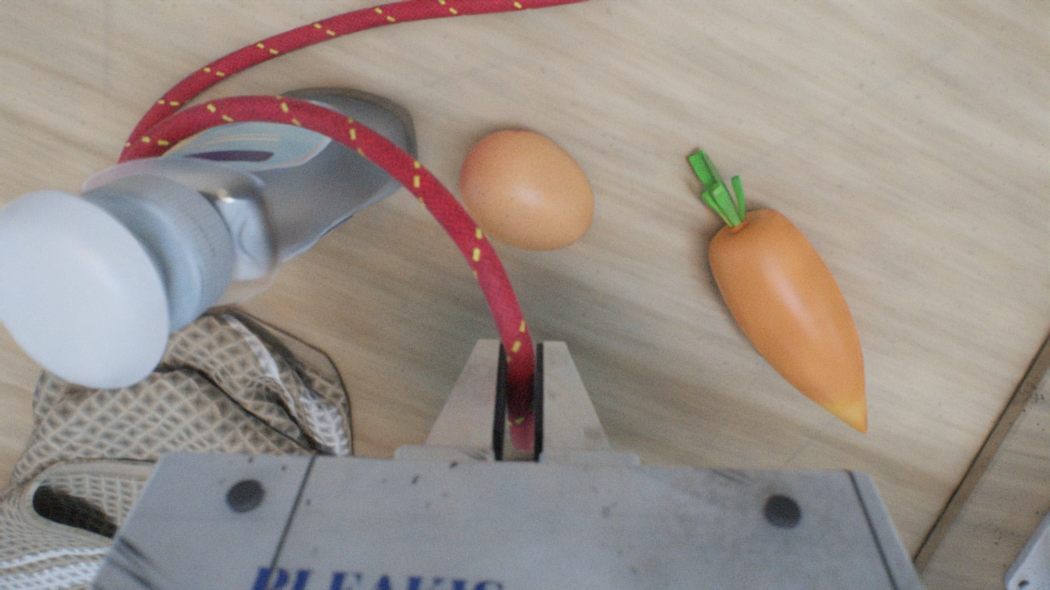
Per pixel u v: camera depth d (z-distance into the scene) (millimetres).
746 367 314
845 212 283
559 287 301
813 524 111
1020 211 281
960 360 309
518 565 104
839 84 263
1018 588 341
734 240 259
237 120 191
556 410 158
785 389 318
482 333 312
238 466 118
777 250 253
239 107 187
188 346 294
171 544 106
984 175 275
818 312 257
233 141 197
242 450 299
